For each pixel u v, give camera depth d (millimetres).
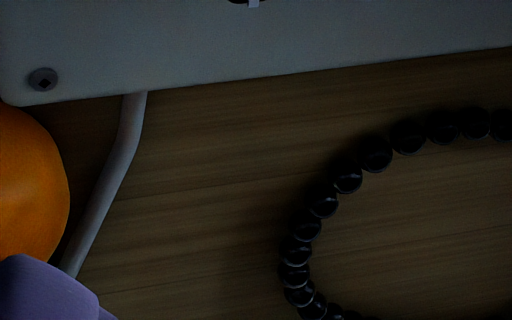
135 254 370
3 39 234
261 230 381
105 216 353
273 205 373
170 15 241
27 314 84
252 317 414
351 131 359
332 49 262
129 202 352
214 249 380
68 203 298
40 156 284
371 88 348
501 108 373
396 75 347
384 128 363
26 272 89
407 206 395
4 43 234
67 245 353
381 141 358
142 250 370
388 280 424
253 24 250
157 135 335
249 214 373
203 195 360
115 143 324
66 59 241
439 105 363
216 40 250
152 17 240
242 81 330
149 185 349
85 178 339
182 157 345
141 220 359
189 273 385
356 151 367
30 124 290
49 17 232
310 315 406
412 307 441
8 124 283
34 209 279
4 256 278
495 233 423
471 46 275
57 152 295
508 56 356
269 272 398
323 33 258
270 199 371
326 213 366
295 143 355
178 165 347
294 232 373
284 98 340
